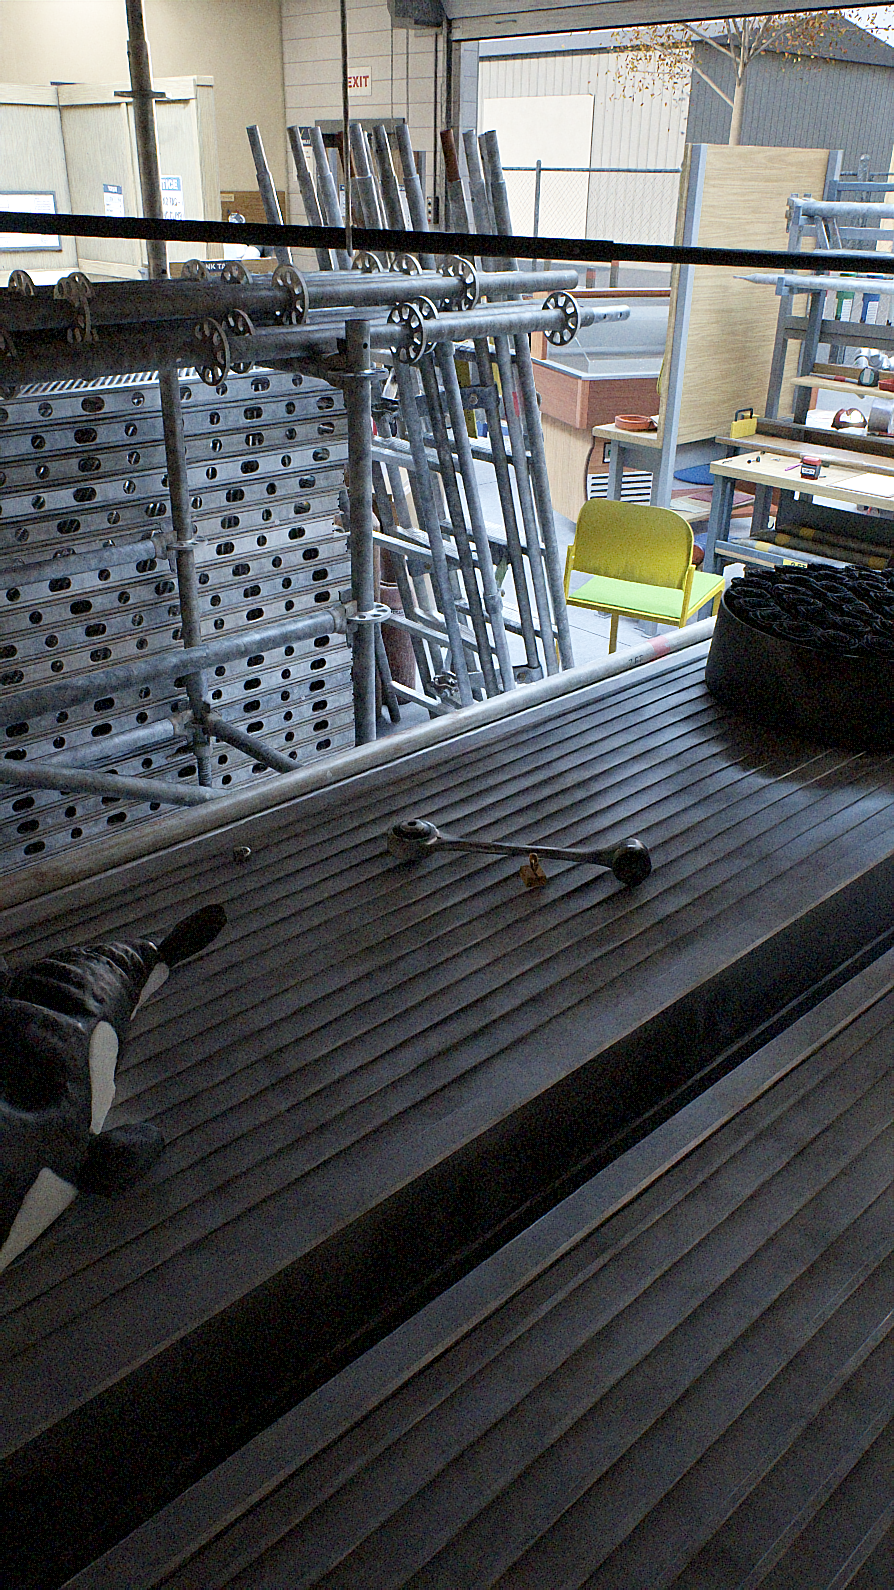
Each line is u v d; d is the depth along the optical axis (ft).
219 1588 1.916
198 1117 2.874
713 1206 2.650
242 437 10.415
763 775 4.563
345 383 7.816
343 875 3.870
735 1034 3.657
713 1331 2.363
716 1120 2.864
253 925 3.607
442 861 3.939
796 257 6.265
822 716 4.755
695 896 3.771
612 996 3.322
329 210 10.773
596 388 19.693
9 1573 2.220
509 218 10.096
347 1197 2.632
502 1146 2.918
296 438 10.811
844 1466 2.109
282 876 3.848
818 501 24.179
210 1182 2.690
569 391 20.083
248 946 3.509
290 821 4.163
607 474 20.719
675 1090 3.483
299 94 31.982
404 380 10.599
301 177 10.591
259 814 6.888
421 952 3.495
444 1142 2.785
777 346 16.038
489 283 9.292
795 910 3.690
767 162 15.151
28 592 9.547
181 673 7.546
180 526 9.913
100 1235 2.552
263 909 3.685
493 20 26.478
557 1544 1.991
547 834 4.113
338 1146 2.782
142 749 10.842
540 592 12.336
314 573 11.984
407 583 13.064
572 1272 2.485
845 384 15.010
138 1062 3.037
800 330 15.727
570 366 21.591
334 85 30.923
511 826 4.177
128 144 21.593
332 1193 2.641
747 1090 2.959
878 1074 3.034
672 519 12.990
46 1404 2.181
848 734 4.737
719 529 15.463
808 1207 2.651
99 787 7.709
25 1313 2.376
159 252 8.936
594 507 13.414
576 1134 3.165
